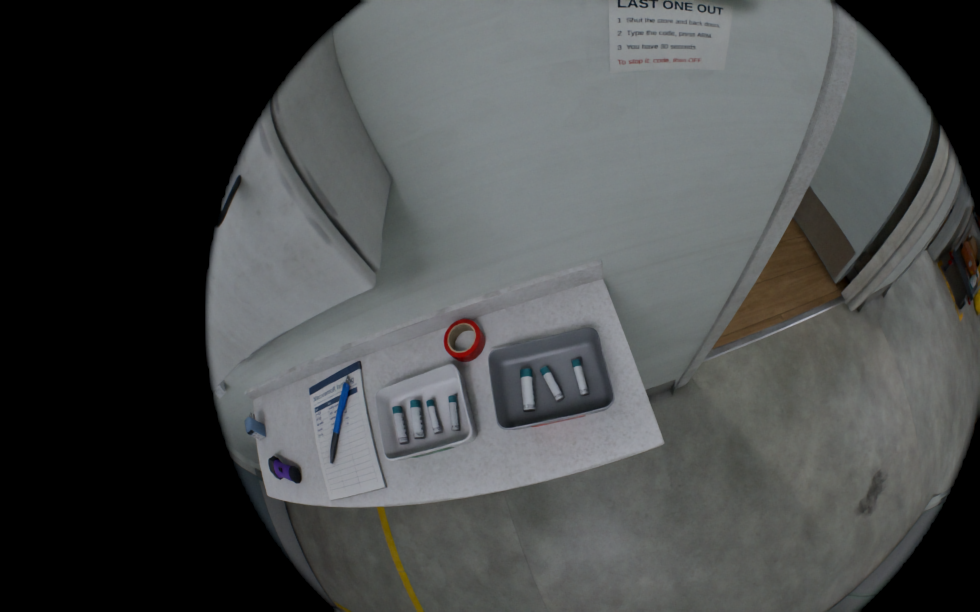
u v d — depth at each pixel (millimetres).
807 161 343
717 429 1235
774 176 372
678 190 357
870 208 1064
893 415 1151
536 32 164
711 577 964
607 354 412
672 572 993
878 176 937
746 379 1314
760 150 325
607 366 405
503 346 422
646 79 223
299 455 347
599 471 1193
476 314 434
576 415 350
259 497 690
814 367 1311
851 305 1400
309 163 106
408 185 241
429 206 270
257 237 97
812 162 347
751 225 461
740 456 1180
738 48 201
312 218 116
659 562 1017
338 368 415
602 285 453
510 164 265
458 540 1066
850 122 953
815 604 774
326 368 411
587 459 359
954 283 1454
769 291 1485
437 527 1086
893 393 1201
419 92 173
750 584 922
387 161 211
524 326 432
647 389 1186
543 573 1012
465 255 344
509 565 1025
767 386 1294
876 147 870
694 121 274
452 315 417
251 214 83
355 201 161
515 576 1003
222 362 134
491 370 378
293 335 324
